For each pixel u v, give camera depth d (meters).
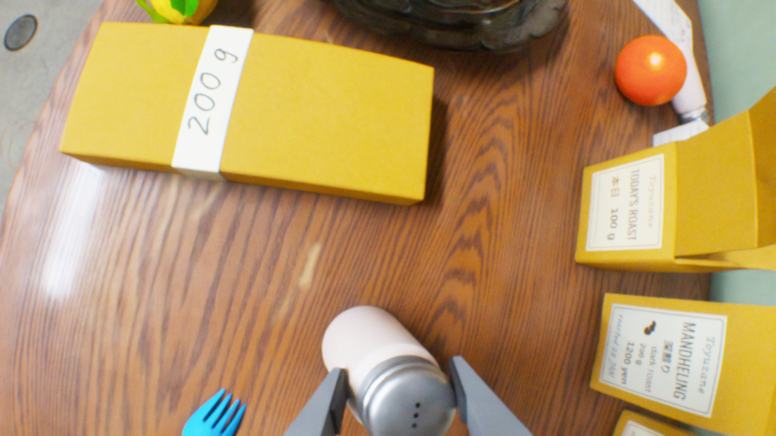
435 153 0.251
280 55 0.196
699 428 0.297
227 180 0.207
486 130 0.265
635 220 0.221
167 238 0.197
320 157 0.198
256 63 0.192
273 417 0.204
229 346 0.202
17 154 0.815
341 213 0.229
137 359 0.183
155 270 0.193
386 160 0.209
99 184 0.185
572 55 0.304
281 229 0.218
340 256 0.227
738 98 0.359
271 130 0.192
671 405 0.189
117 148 0.165
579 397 0.273
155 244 0.194
